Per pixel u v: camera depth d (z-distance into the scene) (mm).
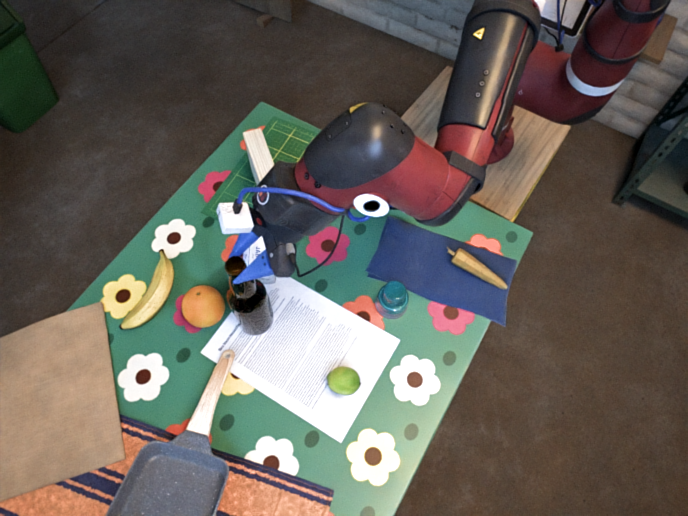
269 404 844
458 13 2117
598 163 2059
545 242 1874
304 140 1112
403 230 997
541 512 1442
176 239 990
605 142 2114
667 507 1452
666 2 660
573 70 879
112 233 1852
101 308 914
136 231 1858
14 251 1808
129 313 887
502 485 1476
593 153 2084
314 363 878
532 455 1517
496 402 1591
